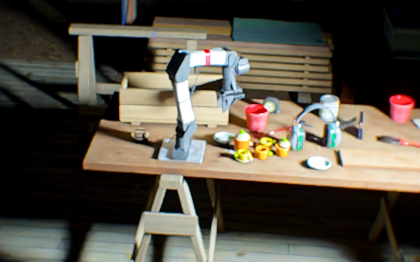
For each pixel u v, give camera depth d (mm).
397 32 5586
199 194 4694
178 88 3338
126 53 6503
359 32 6403
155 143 3588
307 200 4680
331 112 3532
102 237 4263
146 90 3668
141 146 3557
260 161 3473
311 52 5736
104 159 3437
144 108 3706
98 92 5439
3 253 4101
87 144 5171
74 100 5808
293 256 4173
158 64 5855
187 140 3476
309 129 3774
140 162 3425
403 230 4434
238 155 3457
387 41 5912
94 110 5107
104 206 4538
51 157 5031
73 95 5886
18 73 6229
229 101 3507
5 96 5826
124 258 4100
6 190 4655
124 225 4373
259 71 5826
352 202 4691
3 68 6300
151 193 4196
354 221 4496
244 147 3516
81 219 4416
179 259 4110
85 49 5045
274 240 4297
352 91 5987
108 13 7822
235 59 3427
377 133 3764
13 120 5478
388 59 5662
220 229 4333
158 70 5895
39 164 4944
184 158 3425
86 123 5142
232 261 4112
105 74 6268
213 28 5986
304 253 4201
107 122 3760
